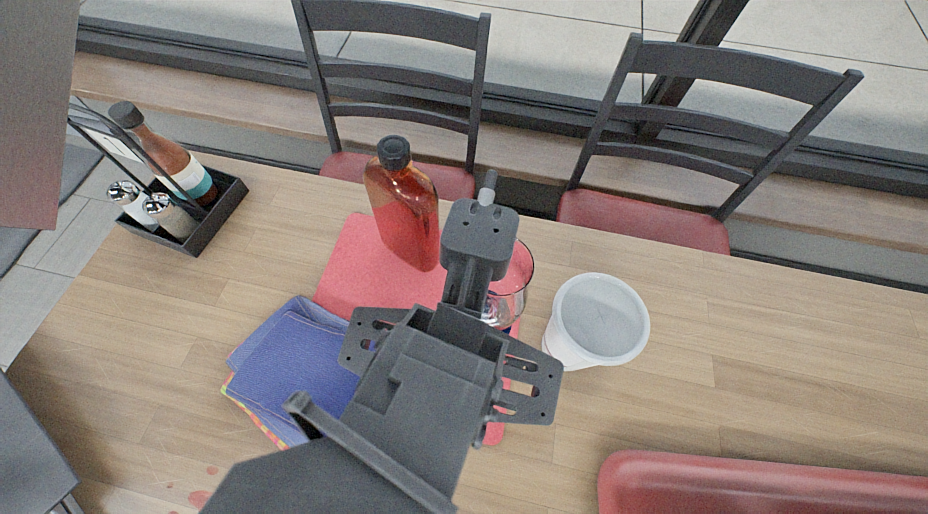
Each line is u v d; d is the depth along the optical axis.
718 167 0.841
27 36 0.217
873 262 1.204
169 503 0.406
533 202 1.324
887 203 0.964
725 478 0.412
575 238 0.566
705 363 0.484
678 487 0.417
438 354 0.151
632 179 0.987
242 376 0.437
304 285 0.525
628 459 0.414
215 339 0.488
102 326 0.494
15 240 1.376
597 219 0.913
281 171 0.617
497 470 0.425
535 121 1.040
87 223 1.425
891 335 0.505
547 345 0.448
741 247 1.285
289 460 0.117
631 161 1.015
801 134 0.727
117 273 0.529
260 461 0.115
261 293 0.519
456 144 1.034
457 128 0.905
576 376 0.474
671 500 0.412
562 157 1.018
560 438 0.441
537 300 0.520
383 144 0.362
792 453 0.438
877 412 0.460
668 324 0.507
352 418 0.127
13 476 0.385
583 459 0.432
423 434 0.127
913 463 0.435
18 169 0.220
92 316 0.500
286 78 1.104
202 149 1.477
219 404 0.453
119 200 0.488
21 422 0.408
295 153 1.385
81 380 0.463
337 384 0.436
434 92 1.069
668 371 0.478
